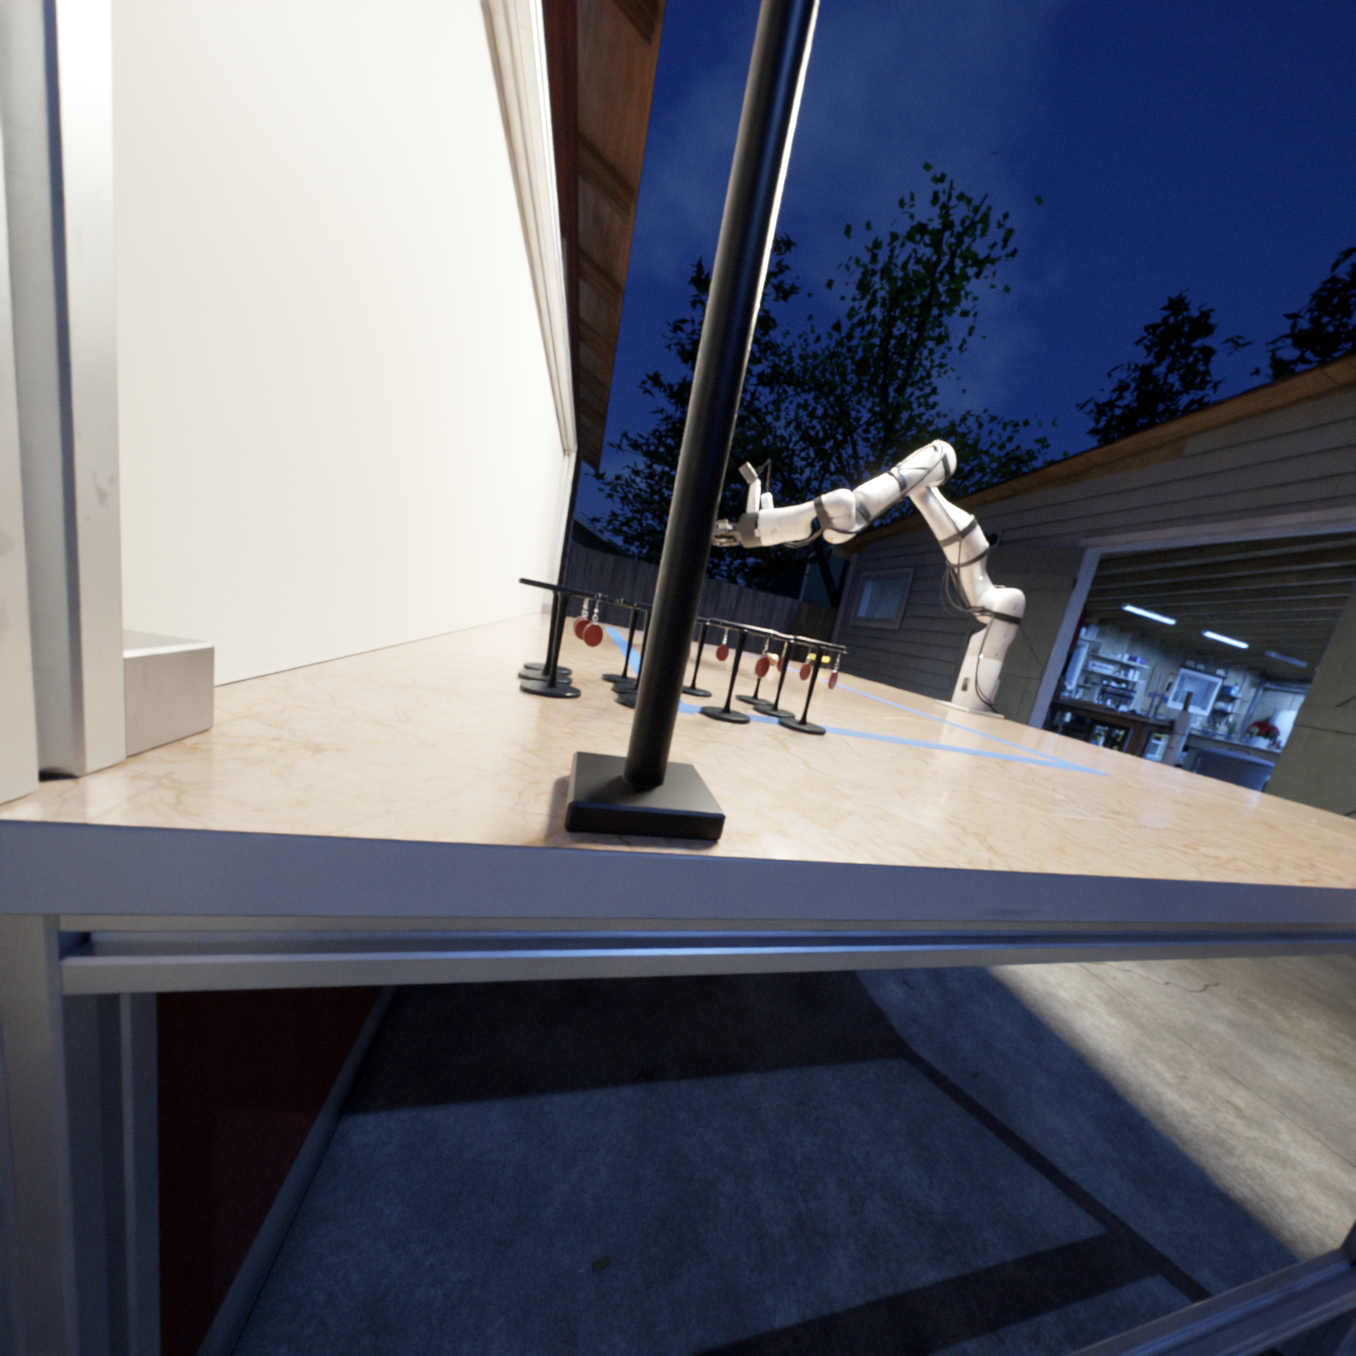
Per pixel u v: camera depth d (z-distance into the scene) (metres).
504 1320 0.545
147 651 0.152
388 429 0.368
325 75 0.243
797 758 0.339
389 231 0.326
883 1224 0.716
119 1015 0.156
